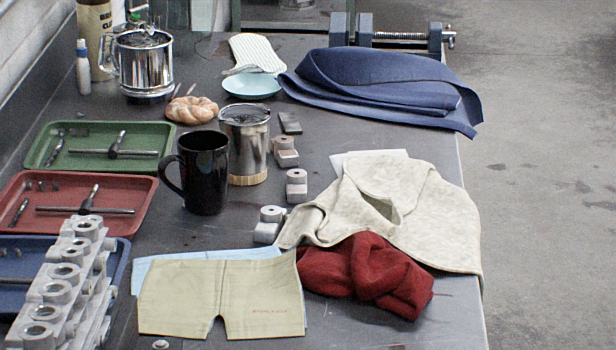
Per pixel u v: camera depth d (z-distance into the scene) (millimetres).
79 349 1267
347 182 1835
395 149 2037
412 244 1712
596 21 5447
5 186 1889
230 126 1854
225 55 2450
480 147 4168
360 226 1744
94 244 1342
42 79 2161
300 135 2085
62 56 2298
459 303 1589
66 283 1234
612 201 3803
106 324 1404
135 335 1456
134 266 1660
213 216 1804
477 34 5270
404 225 1757
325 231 1672
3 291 1596
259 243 1730
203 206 1793
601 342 3076
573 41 5196
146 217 1799
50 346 1161
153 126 2074
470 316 1561
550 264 3433
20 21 2075
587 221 3677
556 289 3308
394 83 2296
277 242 1720
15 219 1769
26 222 1772
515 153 4126
